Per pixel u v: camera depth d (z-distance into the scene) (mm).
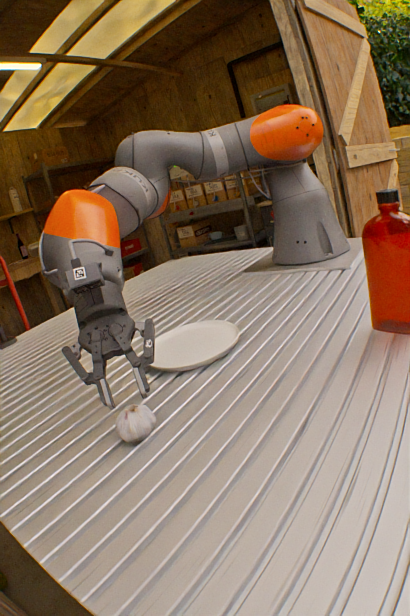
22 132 3268
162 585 220
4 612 296
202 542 254
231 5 2376
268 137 830
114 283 506
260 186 3075
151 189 754
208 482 321
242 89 2851
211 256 1434
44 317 3515
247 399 443
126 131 3746
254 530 254
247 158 873
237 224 3452
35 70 2403
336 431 356
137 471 359
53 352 808
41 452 434
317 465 318
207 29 2708
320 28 1336
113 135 3872
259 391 453
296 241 942
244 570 220
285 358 516
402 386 371
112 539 282
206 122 3180
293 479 297
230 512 279
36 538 286
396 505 233
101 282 432
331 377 451
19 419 526
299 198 914
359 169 1566
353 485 268
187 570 230
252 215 3321
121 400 519
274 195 972
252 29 2553
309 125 810
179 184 3644
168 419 445
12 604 352
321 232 929
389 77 3905
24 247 3168
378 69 3949
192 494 325
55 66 2339
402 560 195
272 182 979
